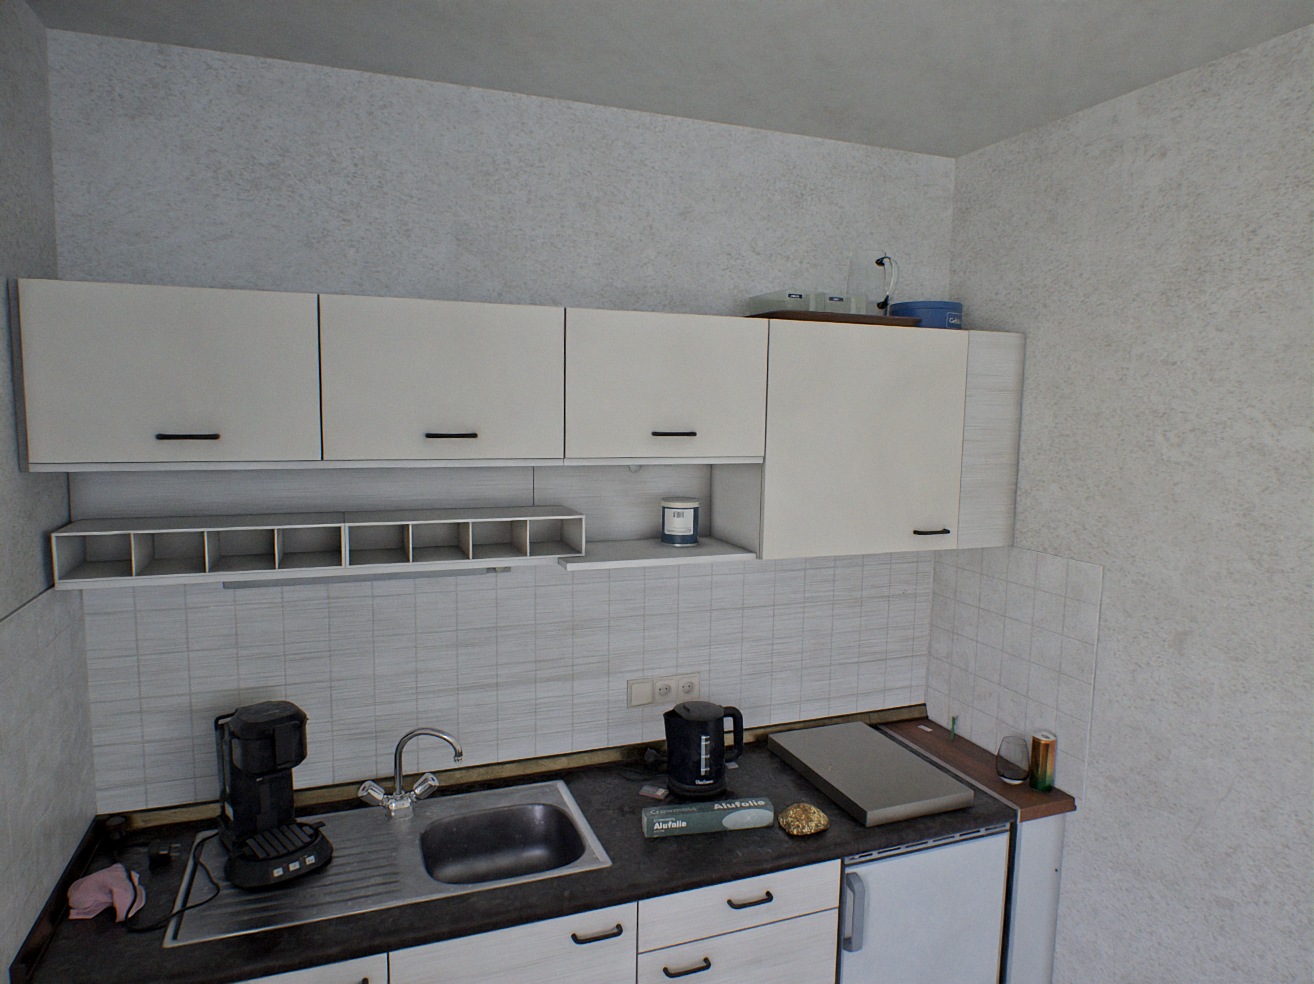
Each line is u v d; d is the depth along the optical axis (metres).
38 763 1.535
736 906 1.787
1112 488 2.022
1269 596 1.680
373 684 2.063
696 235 2.238
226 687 1.943
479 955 1.619
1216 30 1.616
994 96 1.995
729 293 2.291
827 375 2.051
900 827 1.971
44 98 1.671
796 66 1.842
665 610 2.323
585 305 2.151
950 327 2.264
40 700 1.555
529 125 2.052
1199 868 1.830
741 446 1.988
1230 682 1.759
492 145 2.026
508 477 2.108
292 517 1.861
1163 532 1.898
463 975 1.612
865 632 2.573
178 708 1.911
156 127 1.775
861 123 2.209
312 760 2.030
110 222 1.764
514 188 2.056
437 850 1.975
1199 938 1.832
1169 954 1.901
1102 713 2.063
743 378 1.971
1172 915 1.893
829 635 2.527
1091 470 2.078
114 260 1.774
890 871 1.987
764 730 2.468
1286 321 1.636
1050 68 1.821
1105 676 2.053
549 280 2.111
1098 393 2.053
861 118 2.170
